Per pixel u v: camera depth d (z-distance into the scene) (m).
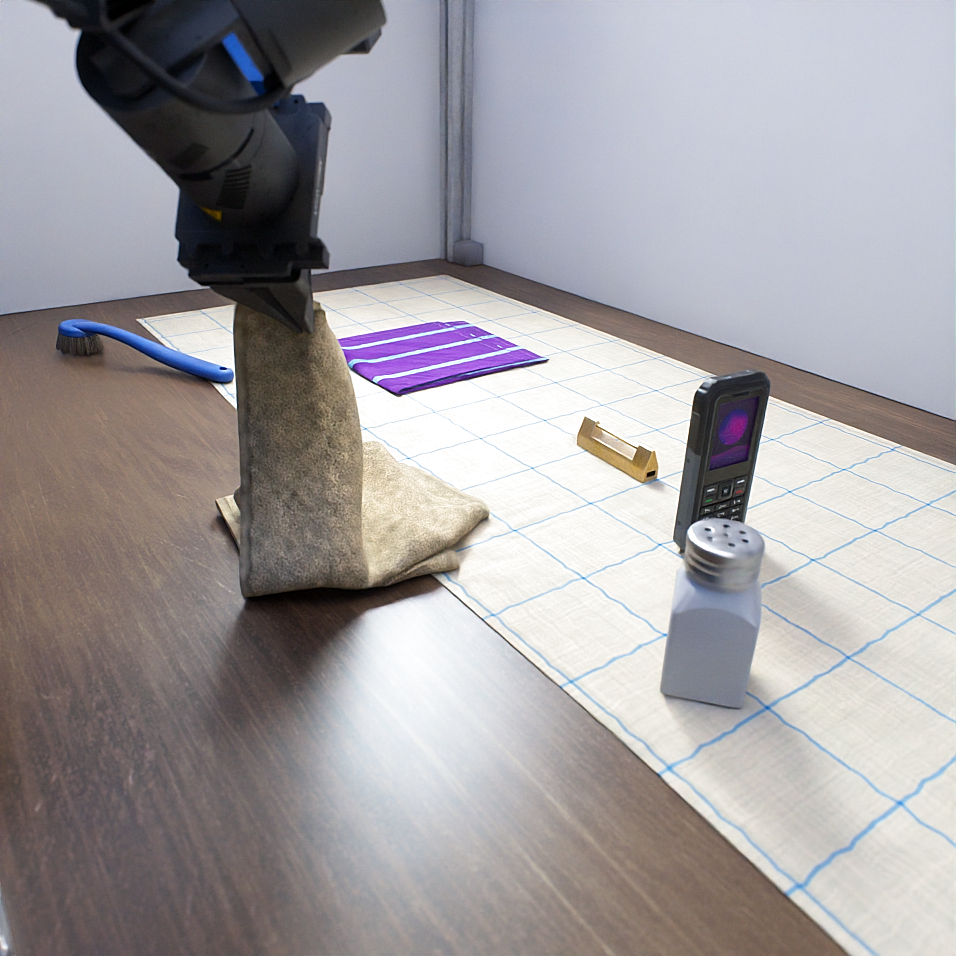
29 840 0.372
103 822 0.381
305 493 0.535
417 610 0.532
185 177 0.378
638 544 0.608
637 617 0.528
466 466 0.719
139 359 0.957
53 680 0.467
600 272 1.202
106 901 0.346
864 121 0.836
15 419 0.795
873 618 0.531
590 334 1.072
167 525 0.622
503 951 0.330
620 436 0.720
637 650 0.498
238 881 0.355
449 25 1.283
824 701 0.461
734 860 0.369
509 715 0.449
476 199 1.404
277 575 0.526
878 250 0.857
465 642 0.504
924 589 0.562
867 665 0.489
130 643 0.497
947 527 0.639
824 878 0.360
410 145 1.355
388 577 0.544
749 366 0.975
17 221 1.077
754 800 0.398
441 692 0.464
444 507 0.622
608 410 0.840
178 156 0.355
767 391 0.563
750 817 0.389
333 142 1.279
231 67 0.346
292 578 0.525
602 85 1.110
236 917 0.340
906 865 0.367
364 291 1.247
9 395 0.850
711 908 0.348
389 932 0.336
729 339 1.042
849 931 0.338
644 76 1.049
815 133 0.881
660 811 0.393
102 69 0.322
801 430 0.803
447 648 0.499
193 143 0.349
